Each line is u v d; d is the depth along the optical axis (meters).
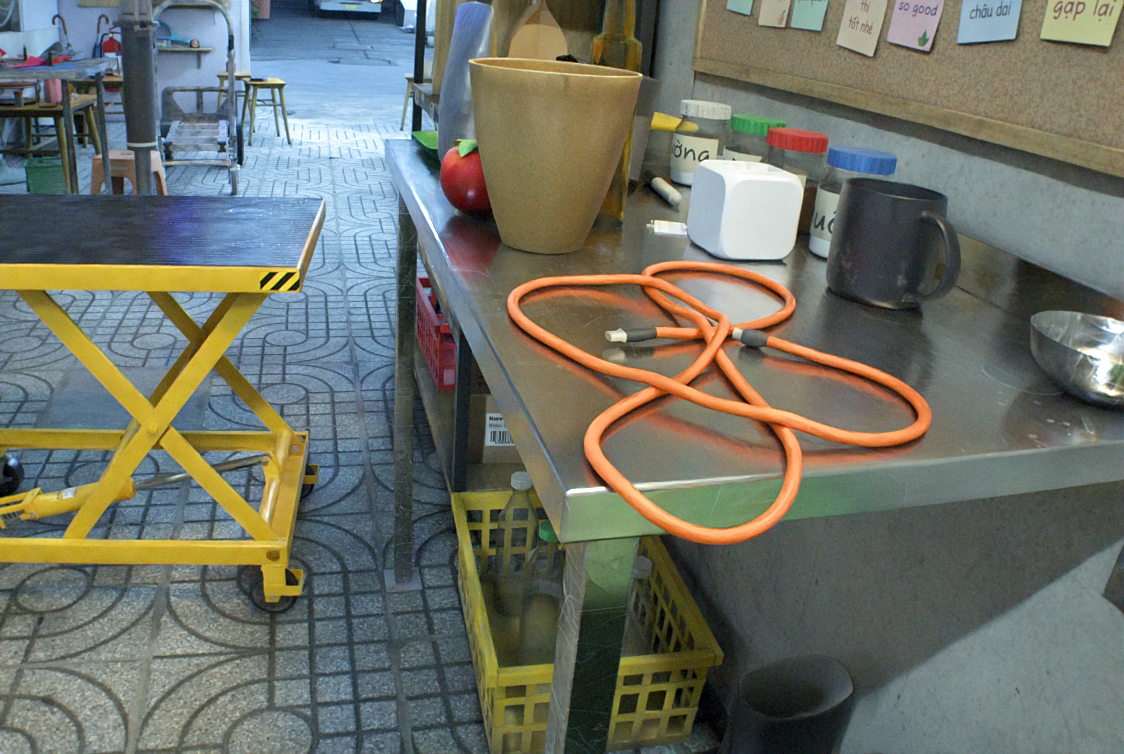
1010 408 0.513
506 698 1.139
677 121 1.256
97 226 1.330
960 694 0.782
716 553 1.308
